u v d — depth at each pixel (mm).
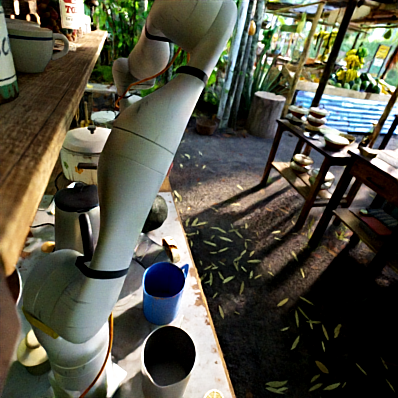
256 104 4113
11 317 123
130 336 595
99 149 987
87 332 317
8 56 264
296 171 2593
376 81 5362
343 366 1374
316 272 1919
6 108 262
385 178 1516
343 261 2058
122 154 315
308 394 1241
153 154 324
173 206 1038
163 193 1105
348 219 1856
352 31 7003
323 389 1267
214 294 1643
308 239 2231
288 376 1297
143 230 869
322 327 1547
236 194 2685
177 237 892
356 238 2234
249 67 4610
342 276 1917
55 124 245
